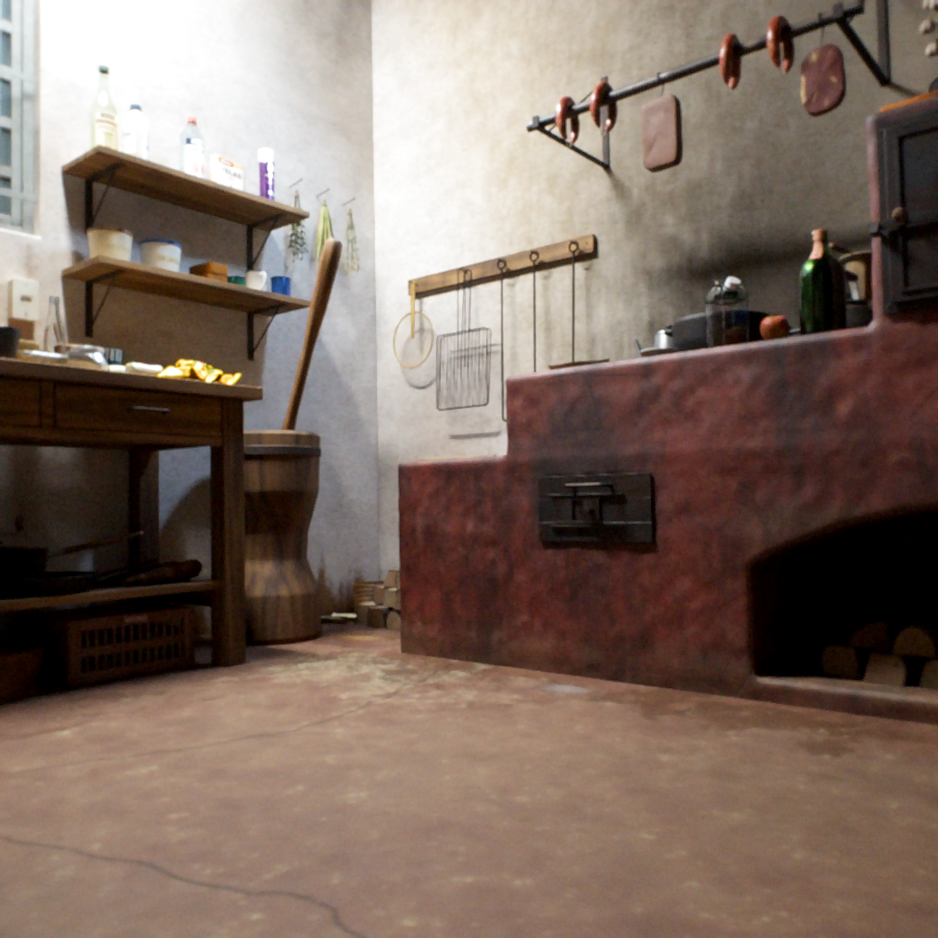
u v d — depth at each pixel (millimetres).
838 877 1000
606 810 1231
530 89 3197
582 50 3052
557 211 3108
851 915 909
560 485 2210
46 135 2632
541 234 3152
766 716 1743
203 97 3074
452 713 1816
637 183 2900
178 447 2541
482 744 1579
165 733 1698
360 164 3668
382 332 3678
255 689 2092
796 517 1829
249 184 3214
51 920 931
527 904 948
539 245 3156
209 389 2354
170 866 1066
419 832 1161
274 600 2757
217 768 1463
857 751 1492
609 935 877
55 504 2608
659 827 1163
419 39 3571
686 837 1127
